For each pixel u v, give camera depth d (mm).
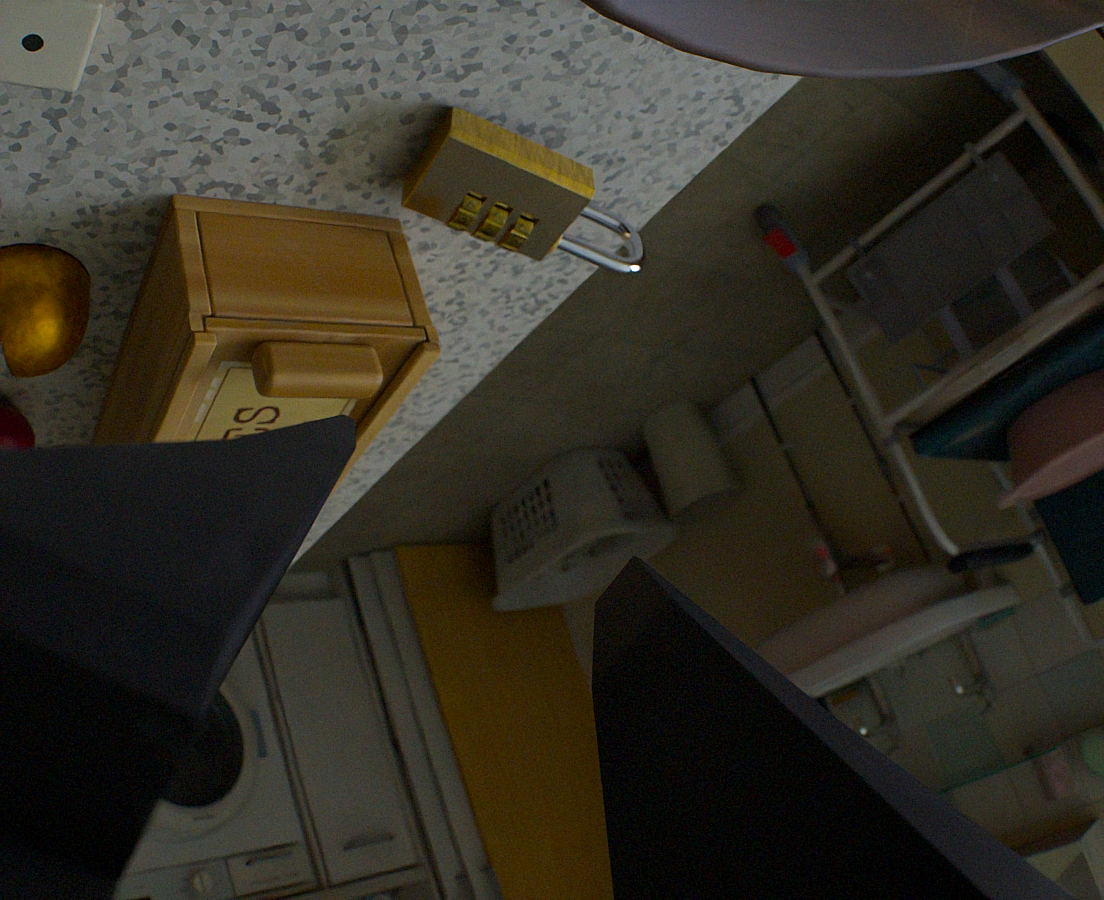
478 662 2576
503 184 235
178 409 224
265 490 73
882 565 2125
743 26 149
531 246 253
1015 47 169
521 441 2281
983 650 1931
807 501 2253
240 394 235
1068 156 1305
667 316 1958
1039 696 1827
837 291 2109
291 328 220
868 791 80
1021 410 1443
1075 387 1381
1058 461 1352
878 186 1753
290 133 218
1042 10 167
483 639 2630
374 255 247
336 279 236
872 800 79
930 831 75
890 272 1539
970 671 1888
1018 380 1354
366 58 205
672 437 2343
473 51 214
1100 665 1735
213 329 208
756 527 2402
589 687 2785
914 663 2051
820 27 157
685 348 2120
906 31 164
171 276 218
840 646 1736
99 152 200
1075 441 1343
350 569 2554
